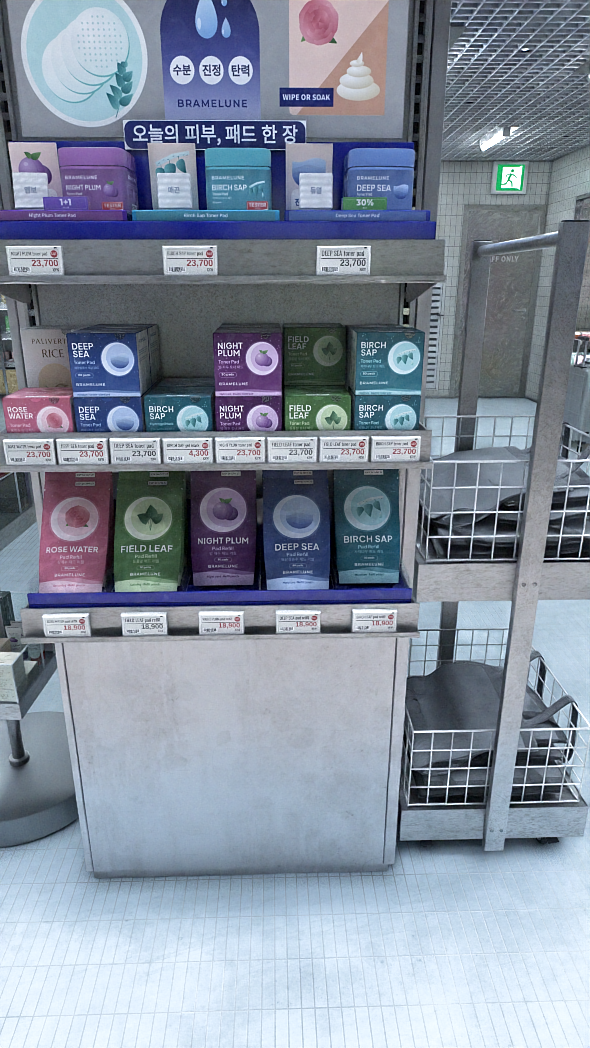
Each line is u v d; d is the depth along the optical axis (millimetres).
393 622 1059
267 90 997
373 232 878
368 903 1484
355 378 946
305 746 1423
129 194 944
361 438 955
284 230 874
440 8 978
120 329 974
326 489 1120
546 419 1208
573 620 2733
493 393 8126
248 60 984
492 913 1459
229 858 1524
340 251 869
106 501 1106
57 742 1874
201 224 869
